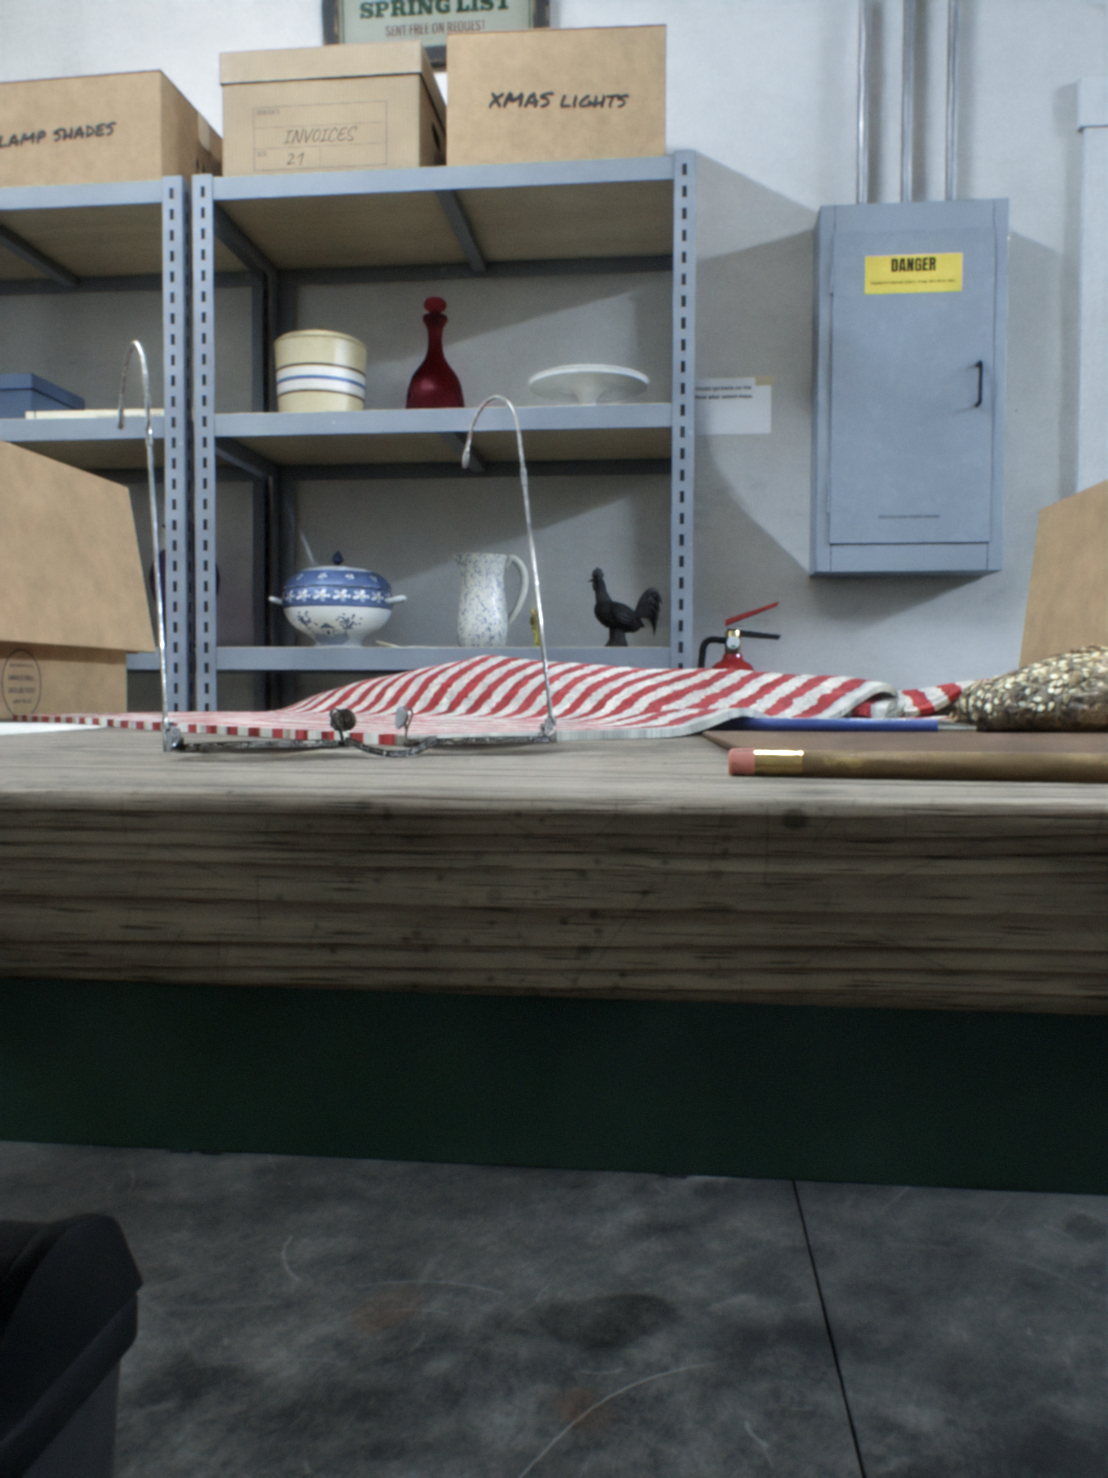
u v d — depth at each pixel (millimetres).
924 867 213
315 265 2519
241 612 2613
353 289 2556
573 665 742
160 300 2606
